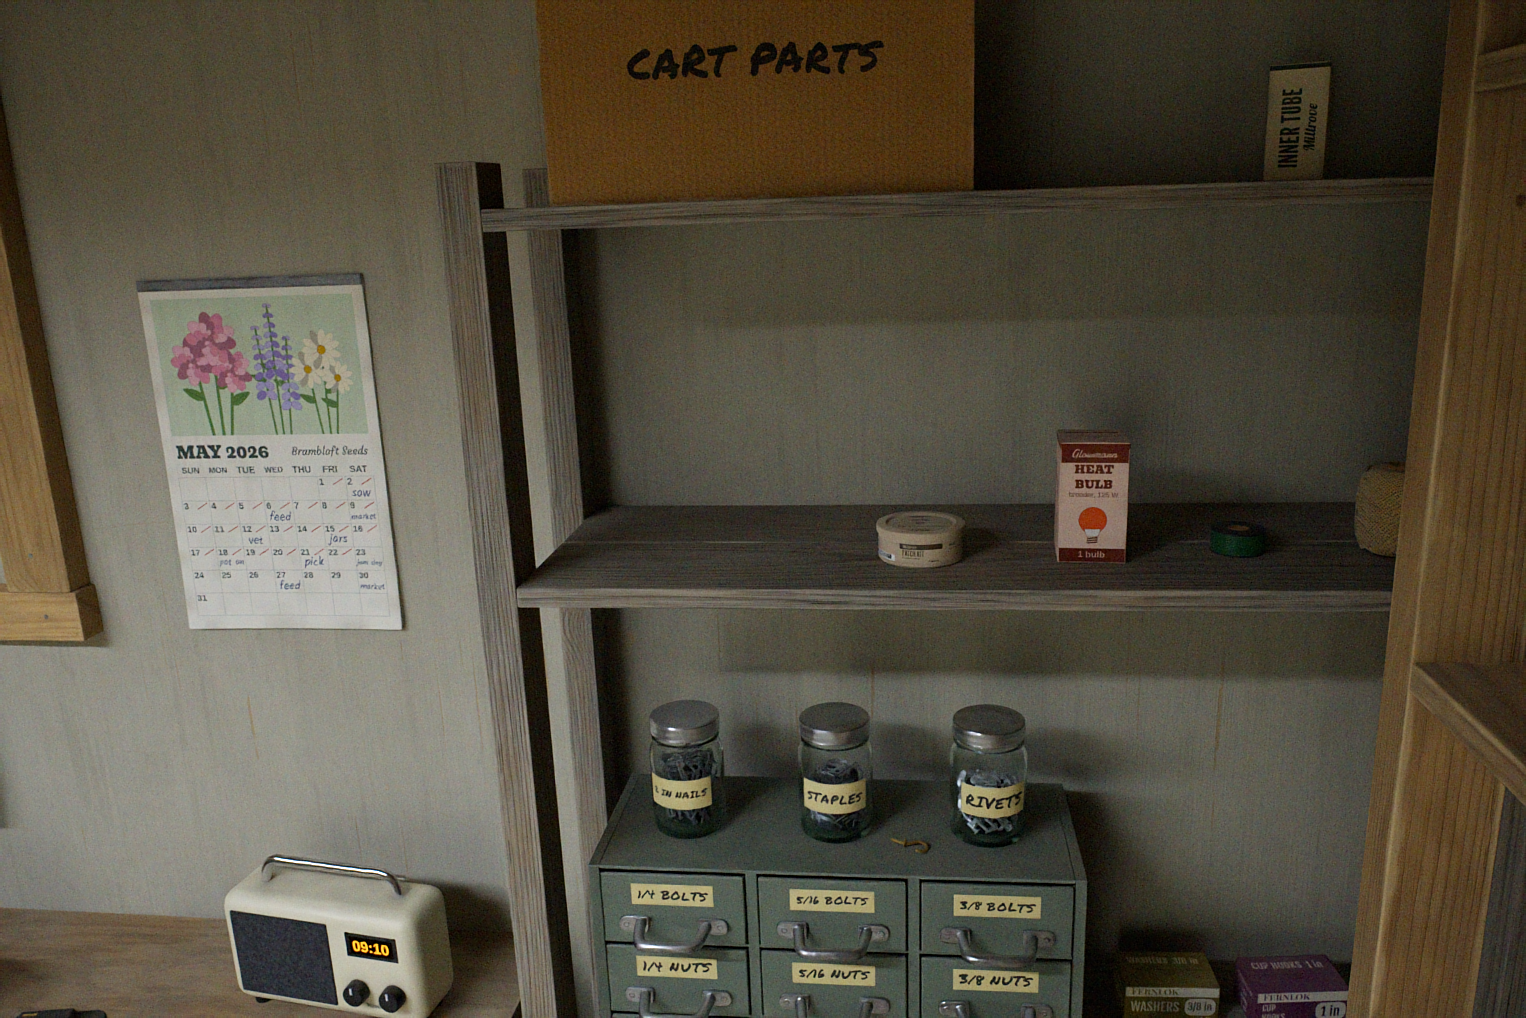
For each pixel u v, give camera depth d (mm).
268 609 1444
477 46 1250
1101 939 1434
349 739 1486
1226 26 1160
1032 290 1247
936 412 1292
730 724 1418
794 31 948
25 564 1434
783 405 1311
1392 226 1189
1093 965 1417
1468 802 705
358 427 1371
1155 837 1391
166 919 1578
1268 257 1211
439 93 1267
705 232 1272
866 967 1185
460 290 1009
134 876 1581
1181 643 1327
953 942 1162
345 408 1367
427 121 1276
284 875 1393
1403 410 1234
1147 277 1230
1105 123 1196
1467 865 715
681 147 979
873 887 1161
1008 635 1348
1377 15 1141
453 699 1454
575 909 1511
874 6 939
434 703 1458
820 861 1189
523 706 1104
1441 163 643
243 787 1524
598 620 1360
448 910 1535
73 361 1398
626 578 1091
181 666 1488
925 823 1254
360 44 1264
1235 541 1083
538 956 1174
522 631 1093
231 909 1358
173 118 1308
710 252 1277
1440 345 647
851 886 1164
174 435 1401
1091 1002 1352
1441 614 678
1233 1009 1330
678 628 1394
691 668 1405
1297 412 1247
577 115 979
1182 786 1370
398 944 1304
